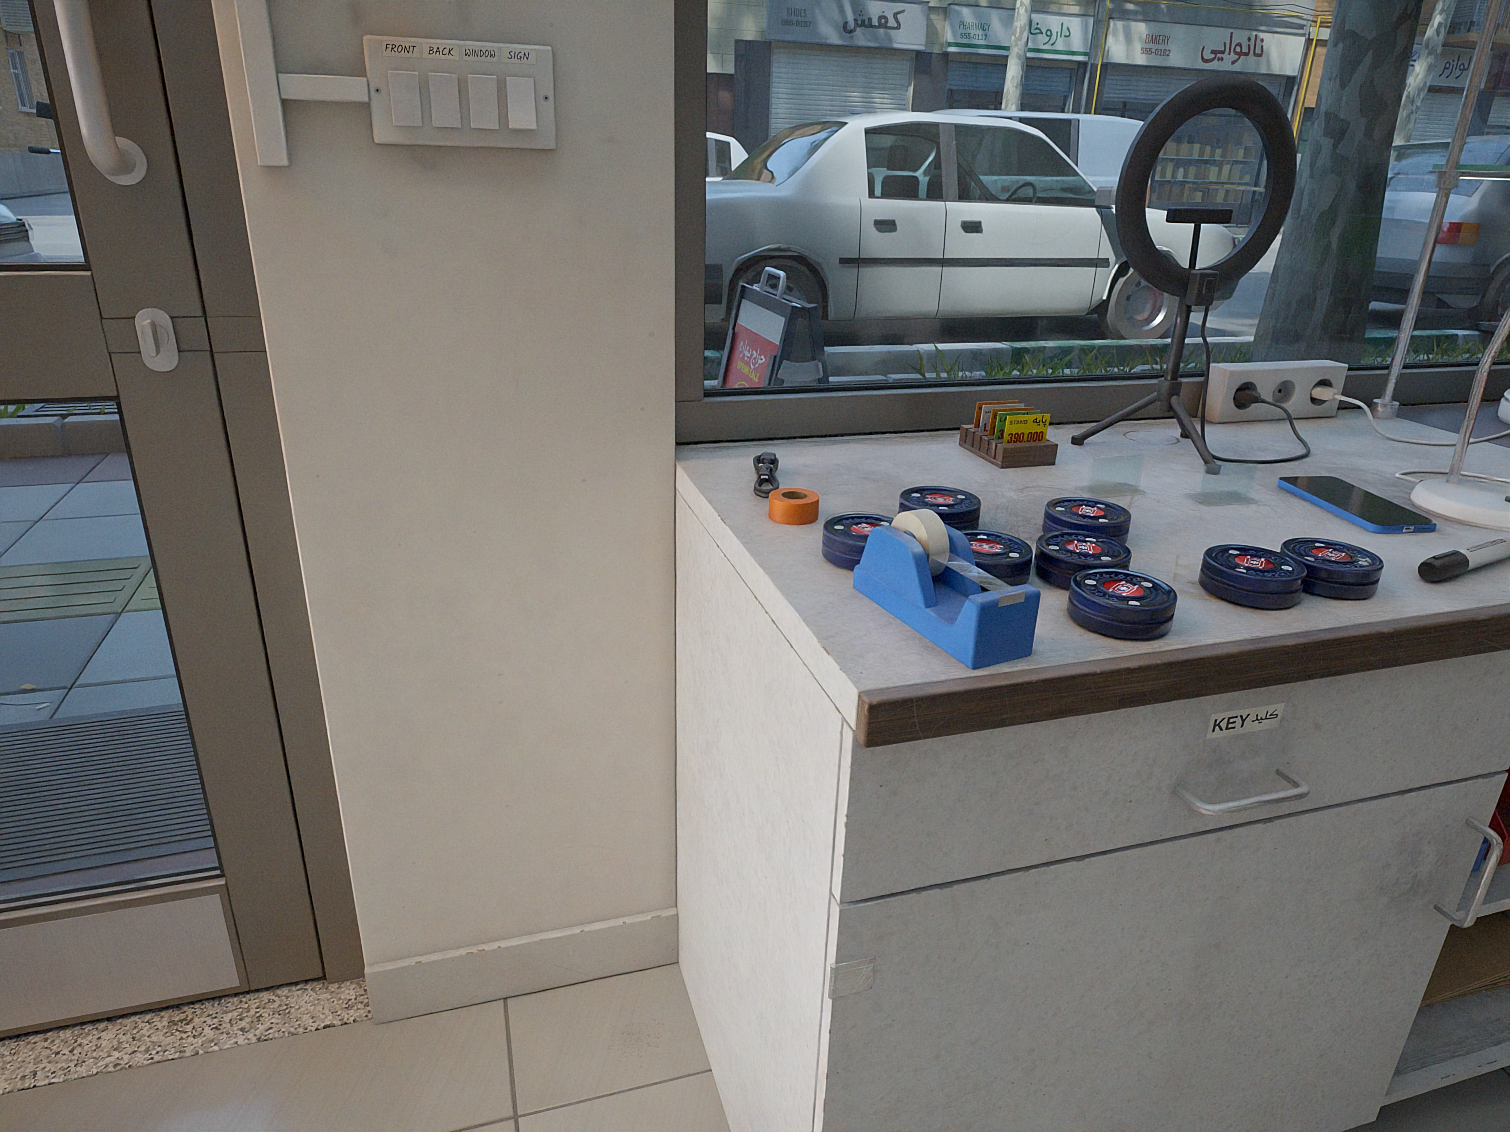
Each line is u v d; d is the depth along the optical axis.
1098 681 0.669
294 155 0.877
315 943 1.275
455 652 1.099
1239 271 1.120
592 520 1.089
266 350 0.992
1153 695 0.689
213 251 0.946
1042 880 0.757
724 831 1.020
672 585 1.148
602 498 1.083
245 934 1.240
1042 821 0.734
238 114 0.853
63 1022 1.210
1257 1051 0.939
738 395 1.181
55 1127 1.101
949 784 0.692
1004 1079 0.837
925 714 0.634
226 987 1.259
